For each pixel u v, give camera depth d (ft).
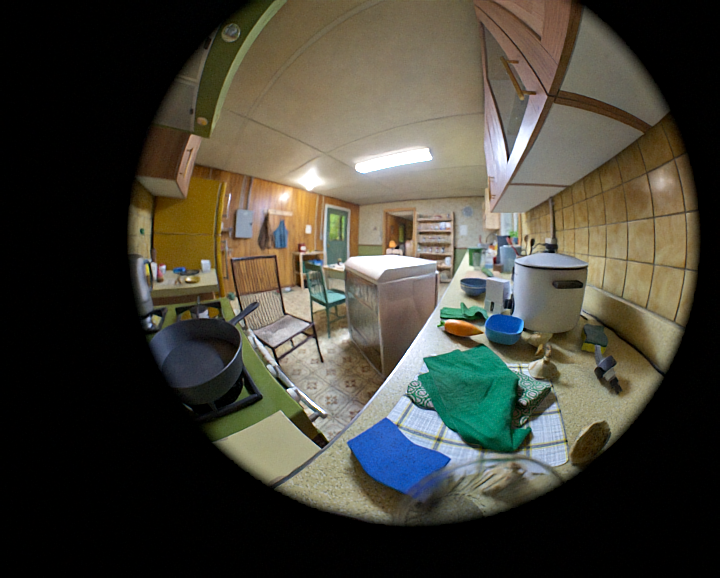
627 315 0.453
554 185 1.793
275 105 2.683
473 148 6.037
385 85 2.999
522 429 0.261
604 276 0.938
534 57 0.409
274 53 1.102
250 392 0.344
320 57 1.751
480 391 0.562
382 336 3.276
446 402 0.532
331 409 1.997
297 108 3.159
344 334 5.373
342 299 5.670
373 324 3.586
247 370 0.490
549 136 0.855
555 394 0.381
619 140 0.448
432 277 4.390
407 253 31.676
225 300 1.213
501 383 0.548
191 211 1.365
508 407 0.384
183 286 0.700
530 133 0.925
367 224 17.562
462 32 1.389
